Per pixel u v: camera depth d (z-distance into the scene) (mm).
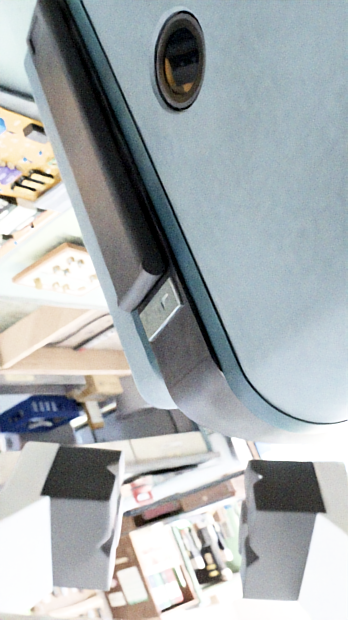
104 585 94
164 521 5125
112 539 96
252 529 89
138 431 3592
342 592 84
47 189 553
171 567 5551
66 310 1014
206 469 3230
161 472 3025
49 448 101
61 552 92
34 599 90
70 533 90
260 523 89
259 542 90
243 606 6443
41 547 89
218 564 6024
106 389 3005
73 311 1005
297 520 89
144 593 5189
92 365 1264
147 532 5338
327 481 96
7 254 651
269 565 91
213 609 6276
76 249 678
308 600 91
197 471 3199
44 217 602
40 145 501
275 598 94
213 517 5402
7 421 3065
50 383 2760
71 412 3185
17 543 84
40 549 89
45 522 89
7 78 447
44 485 91
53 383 2773
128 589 5288
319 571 88
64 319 1015
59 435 3496
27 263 715
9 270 718
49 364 1181
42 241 681
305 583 91
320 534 87
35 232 629
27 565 87
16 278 697
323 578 88
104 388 2997
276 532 89
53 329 1028
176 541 5724
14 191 545
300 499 91
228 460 3308
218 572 6015
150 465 2816
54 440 3467
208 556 6096
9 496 87
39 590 91
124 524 5361
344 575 84
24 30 410
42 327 1043
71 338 1191
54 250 675
